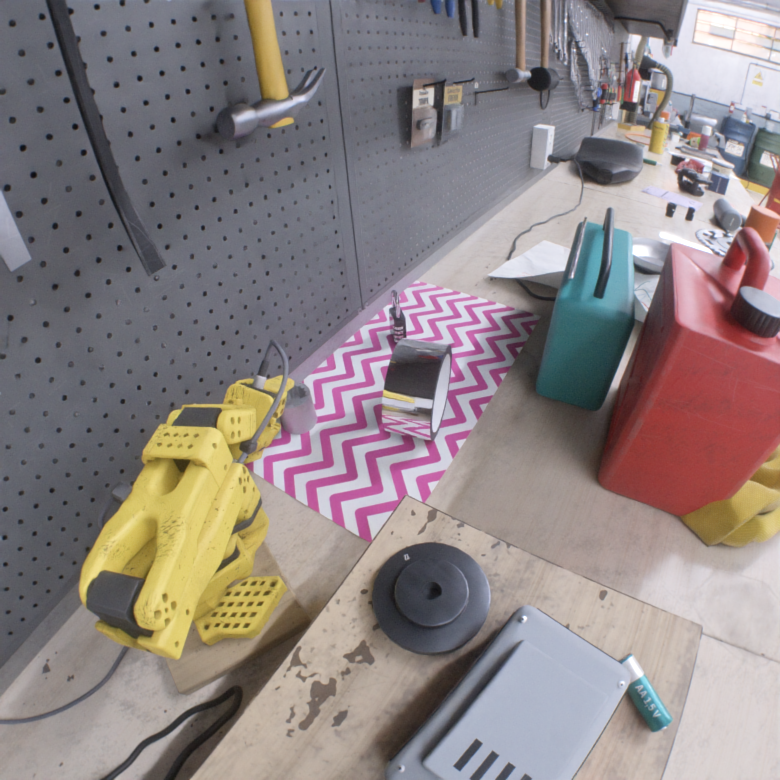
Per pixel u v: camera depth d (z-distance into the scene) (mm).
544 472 433
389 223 581
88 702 264
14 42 135
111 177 208
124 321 297
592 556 360
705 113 4899
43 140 183
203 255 341
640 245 791
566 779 132
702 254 349
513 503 409
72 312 253
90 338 274
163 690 282
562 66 1020
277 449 472
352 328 612
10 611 272
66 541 300
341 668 210
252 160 341
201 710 270
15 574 256
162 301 323
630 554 356
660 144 1712
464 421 489
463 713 156
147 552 221
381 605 228
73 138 200
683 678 183
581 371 448
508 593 237
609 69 1769
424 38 458
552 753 133
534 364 558
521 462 445
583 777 155
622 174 1167
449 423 488
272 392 372
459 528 272
